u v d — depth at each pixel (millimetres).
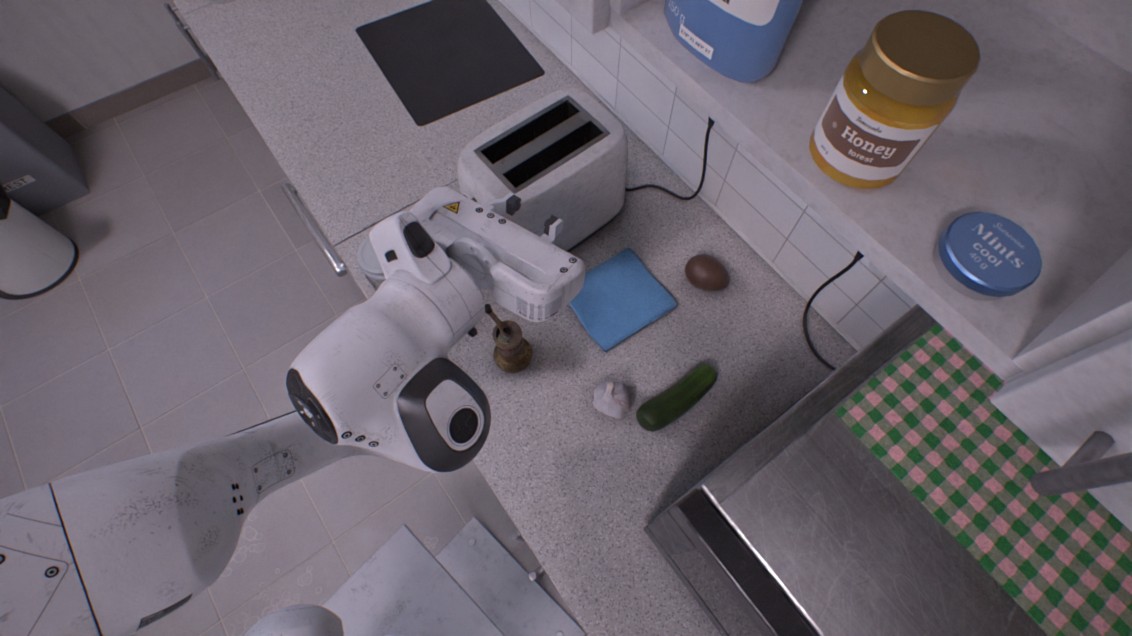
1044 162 395
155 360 1809
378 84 1127
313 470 521
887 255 362
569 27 1079
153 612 339
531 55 1170
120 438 1698
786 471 522
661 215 1000
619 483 796
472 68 1150
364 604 896
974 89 425
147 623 343
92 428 1710
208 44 1168
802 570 485
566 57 1153
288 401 1758
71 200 2068
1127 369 256
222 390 1770
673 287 936
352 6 1228
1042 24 459
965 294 342
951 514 505
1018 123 410
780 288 939
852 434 539
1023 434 538
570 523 771
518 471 800
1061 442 307
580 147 817
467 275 510
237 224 2043
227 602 1513
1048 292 348
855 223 369
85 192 2076
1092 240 366
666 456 814
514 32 1202
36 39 1935
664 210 1005
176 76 2281
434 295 487
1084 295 338
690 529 506
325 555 1568
